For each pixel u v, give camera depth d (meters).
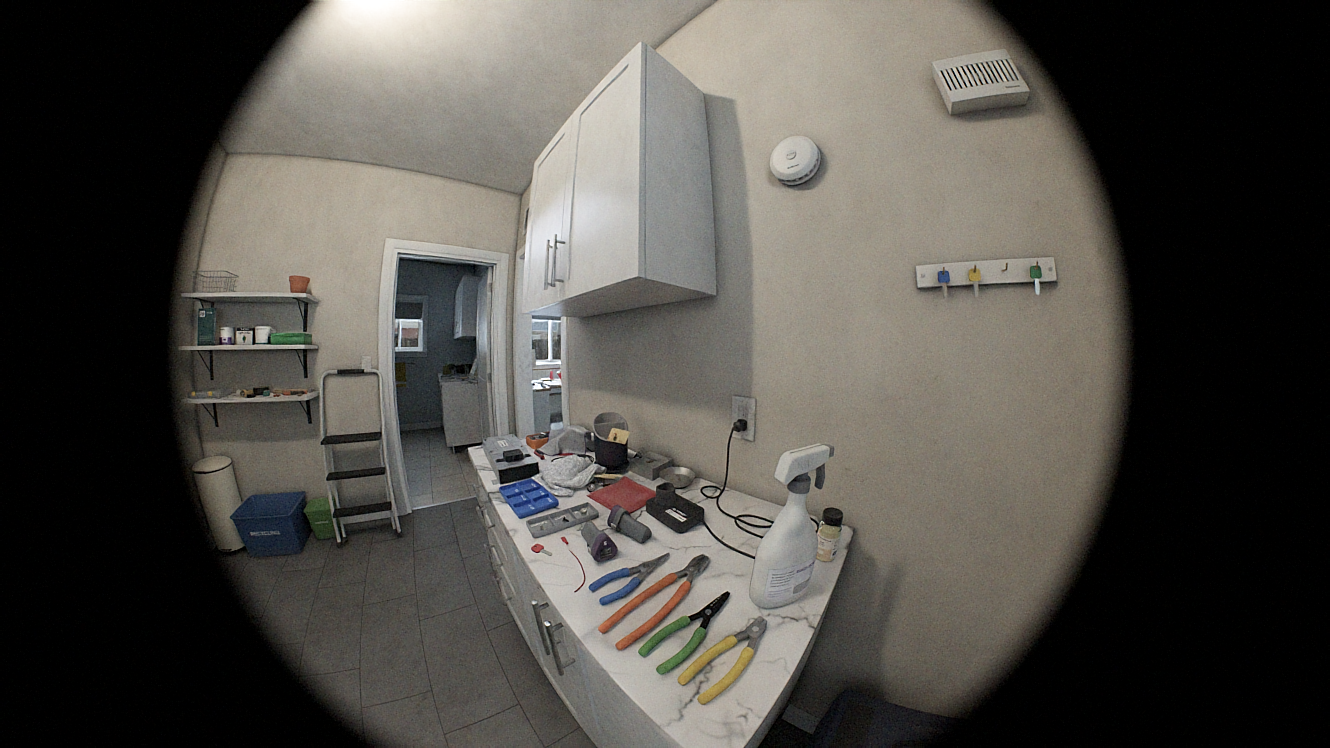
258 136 0.570
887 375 0.462
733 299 0.736
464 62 0.848
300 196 1.009
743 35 0.623
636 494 0.712
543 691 0.617
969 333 0.343
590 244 0.734
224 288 0.671
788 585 0.320
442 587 1.027
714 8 0.684
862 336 0.500
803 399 0.597
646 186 0.584
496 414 2.164
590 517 0.590
